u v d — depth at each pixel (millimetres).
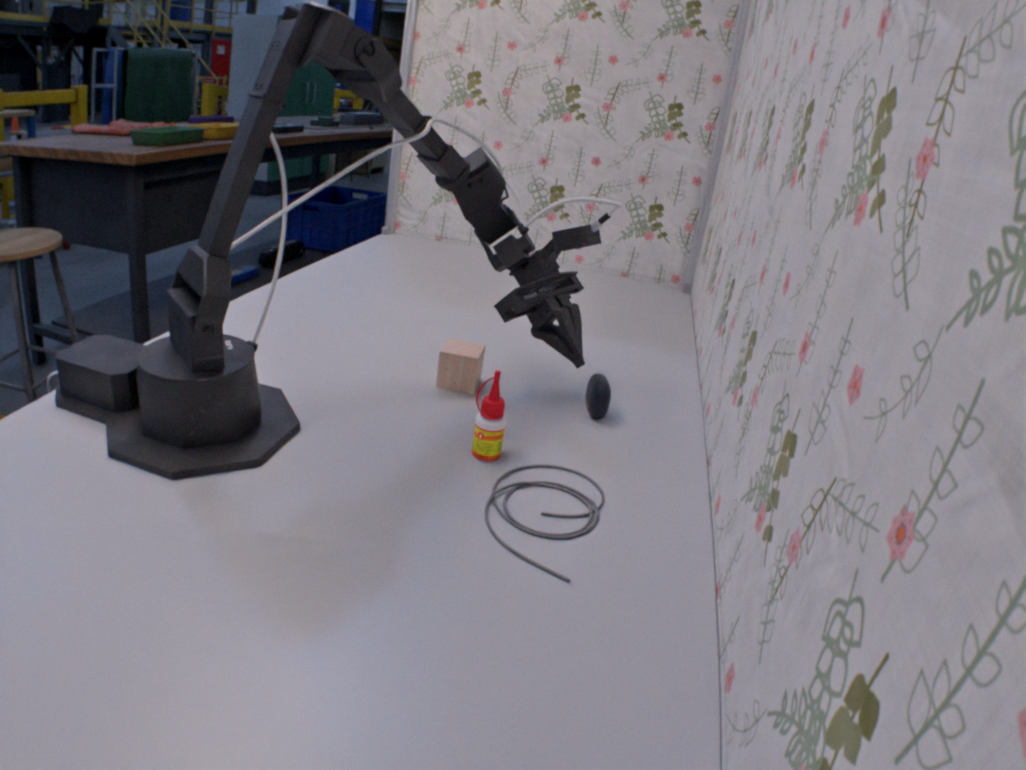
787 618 344
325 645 428
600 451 739
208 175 2229
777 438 466
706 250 1283
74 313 2318
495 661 440
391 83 614
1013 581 152
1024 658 137
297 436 674
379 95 623
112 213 1964
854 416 319
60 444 580
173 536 498
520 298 761
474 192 763
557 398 852
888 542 245
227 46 13508
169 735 333
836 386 358
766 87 828
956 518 195
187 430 595
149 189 1952
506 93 1414
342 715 377
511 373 905
